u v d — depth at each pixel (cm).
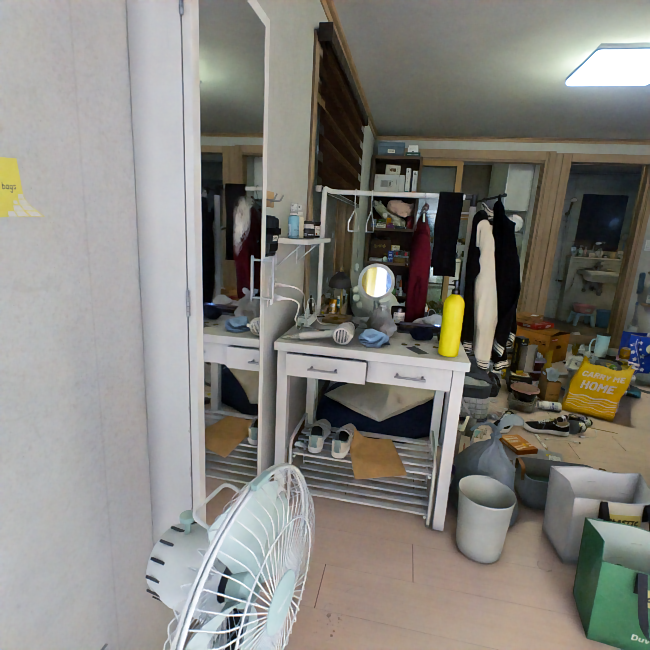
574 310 605.6
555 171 458.4
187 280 81.3
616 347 483.8
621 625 123.4
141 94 74.7
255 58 98.4
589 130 411.1
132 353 83.2
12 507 59.7
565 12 200.3
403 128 446.1
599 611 125.1
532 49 241.7
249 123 98.7
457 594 141.7
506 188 508.5
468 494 168.3
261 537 59.5
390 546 161.5
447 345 157.3
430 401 245.0
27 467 61.5
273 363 178.0
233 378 104.5
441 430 238.5
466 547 157.3
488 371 374.4
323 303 344.2
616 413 299.6
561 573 153.0
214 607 57.7
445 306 156.1
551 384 310.9
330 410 235.0
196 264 80.2
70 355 67.5
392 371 159.9
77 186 65.5
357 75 296.3
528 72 275.7
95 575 78.7
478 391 267.9
